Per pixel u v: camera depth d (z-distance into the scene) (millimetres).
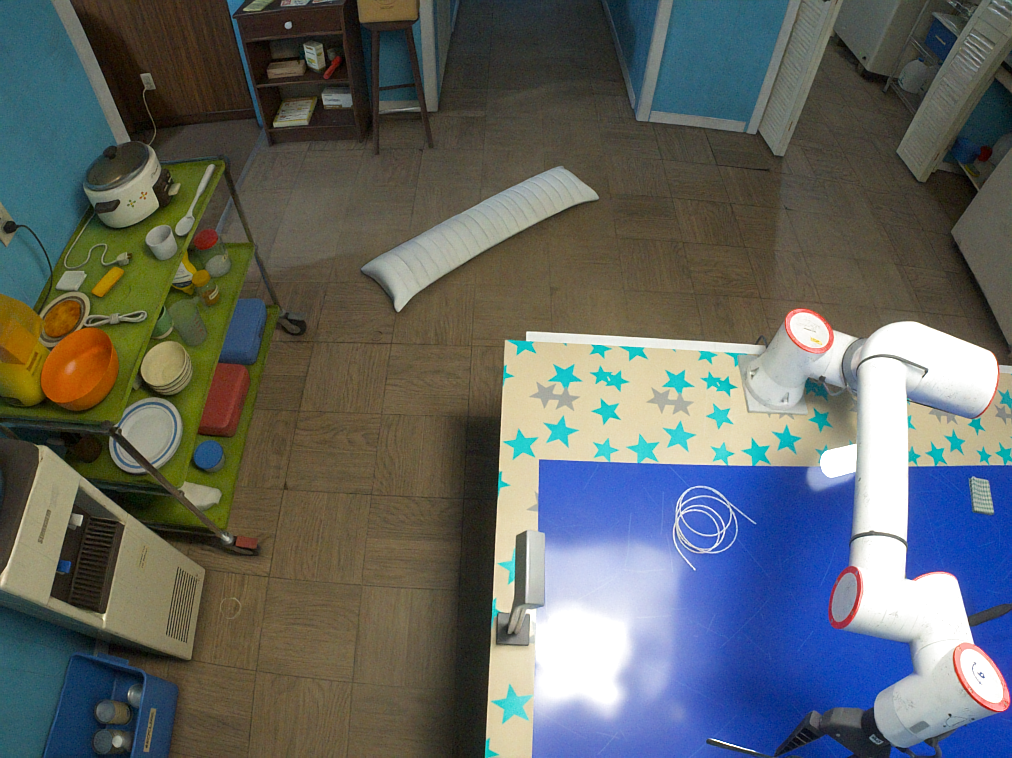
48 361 1126
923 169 2973
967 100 2523
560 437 1297
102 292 1316
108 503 1264
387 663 1679
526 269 2516
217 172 1579
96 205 1342
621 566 1146
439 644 1717
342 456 2042
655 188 2833
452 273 2496
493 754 953
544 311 2398
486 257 2549
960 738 924
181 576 1614
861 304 2482
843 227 2761
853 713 639
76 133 1431
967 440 1301
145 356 1536
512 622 959
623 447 1287
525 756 951
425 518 1933
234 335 1989
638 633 1074
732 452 1283
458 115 3127
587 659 1048
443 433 2100
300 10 2316
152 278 1360
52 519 1037
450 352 2283
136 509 1721
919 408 1352
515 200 2586
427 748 1546
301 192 2772
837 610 642
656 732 972
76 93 1394
